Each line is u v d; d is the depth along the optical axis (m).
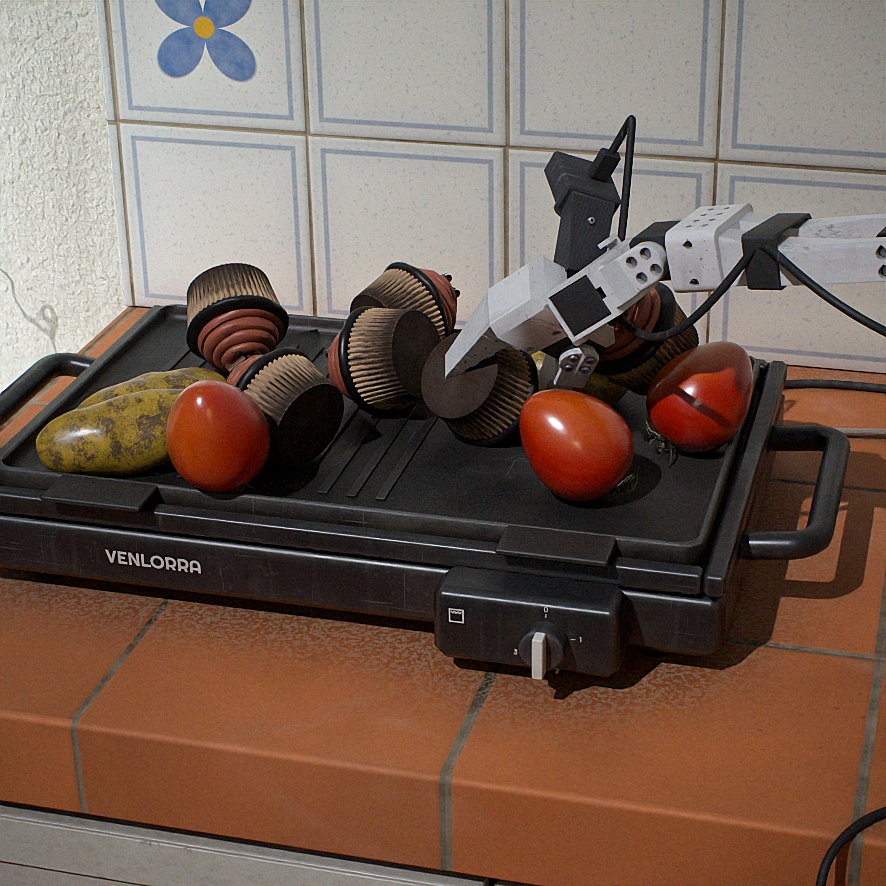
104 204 1.525
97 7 1.438
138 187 1.493
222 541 1.091
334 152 1.438
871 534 1.188
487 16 1.364
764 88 1.334
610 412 1.074
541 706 1.026
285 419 1.106
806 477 1.258
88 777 1.031
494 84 1.383
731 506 1.082
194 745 1.004
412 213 1.442
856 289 1.378
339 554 1.075
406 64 1.394
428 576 1.060
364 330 1.169
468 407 1.128
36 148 1.520
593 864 0.969
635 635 1.041
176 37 1.432
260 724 1.015
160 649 1.083
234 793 1.010
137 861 1.047
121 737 1.014
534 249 1.429
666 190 1.383
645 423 1.185
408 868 1.015
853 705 1.022
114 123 1.475
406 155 1.424
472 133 1.403
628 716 1.016
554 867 0.976
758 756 0.983
